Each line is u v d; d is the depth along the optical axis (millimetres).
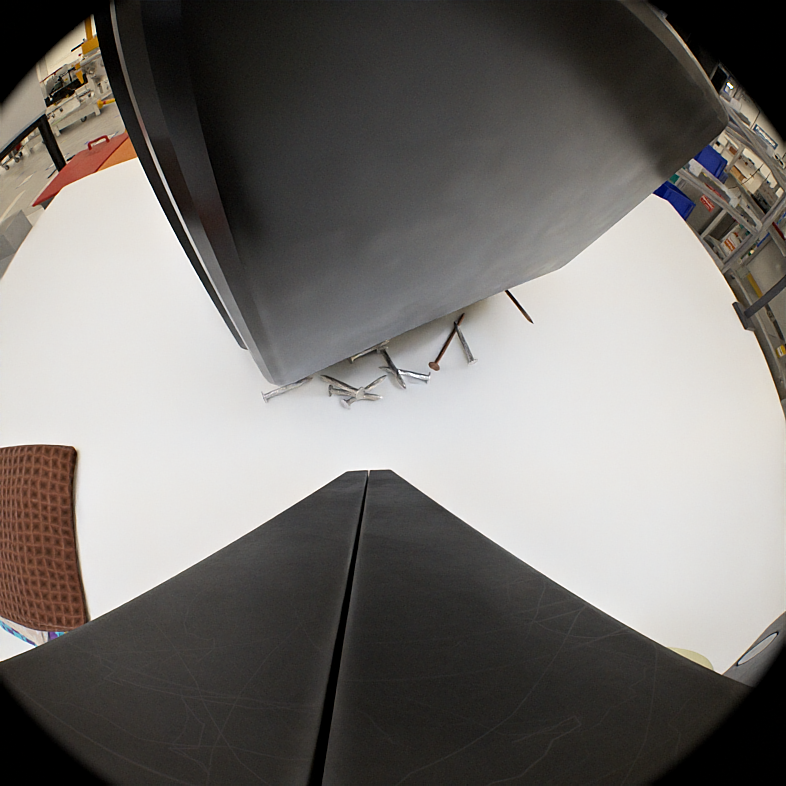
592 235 139
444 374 233
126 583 151
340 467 200
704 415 250
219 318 235
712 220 1738
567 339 261
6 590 96
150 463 185
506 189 64
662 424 238
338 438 207
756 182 2769
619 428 231
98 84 2063
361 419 214
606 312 285
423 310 131
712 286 372
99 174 333
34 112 472
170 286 244
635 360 264
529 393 235
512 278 151
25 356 201
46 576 121
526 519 196
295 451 201
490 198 66
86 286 239
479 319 258
